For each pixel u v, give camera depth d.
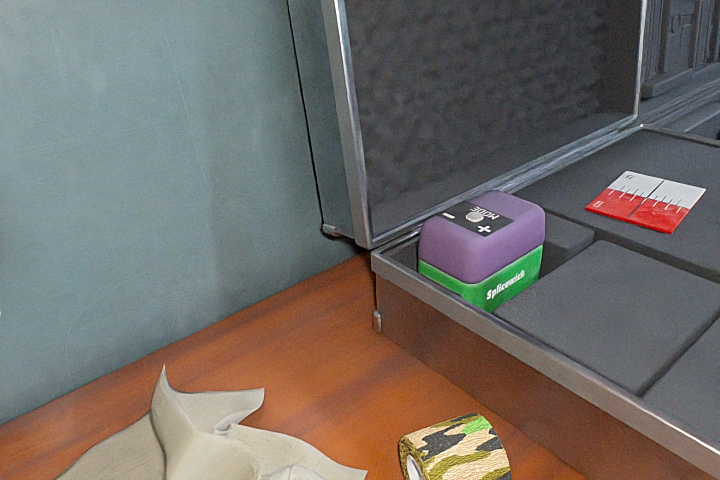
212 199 0.474
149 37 0.394
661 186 0.549
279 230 0.533
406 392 0.436
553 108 0.652
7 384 0.418
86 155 0.395
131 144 0.413
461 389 0.436
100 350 0.457
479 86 0.572
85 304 0.435
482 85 0.571
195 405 0.428
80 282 0.426
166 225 0.455
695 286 0.417
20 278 0.397
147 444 0.399
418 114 0.520
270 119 0.482
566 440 0.365
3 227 0.378
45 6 0.348
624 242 0.476
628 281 0.426
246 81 0.455
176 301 0.488
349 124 0.420
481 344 0.397
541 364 0.355
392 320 0.475
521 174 0.573
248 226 0.508
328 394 0.438
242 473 0.349
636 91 0.689
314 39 0.421
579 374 0.333
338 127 0.437
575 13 0.629
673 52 0.821
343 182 0.459
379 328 0.494
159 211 0.447
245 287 0.532
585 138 0.640
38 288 0.407
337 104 0.423
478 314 0.386
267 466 0.377
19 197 0.377
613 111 0.713
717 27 0.906
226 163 0.470
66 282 0.419
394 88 0.499
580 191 0.554
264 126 0.481
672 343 0.365
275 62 0.465
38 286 0.407
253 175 0.492
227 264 0.508
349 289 0.559
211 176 0.465
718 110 0.798
